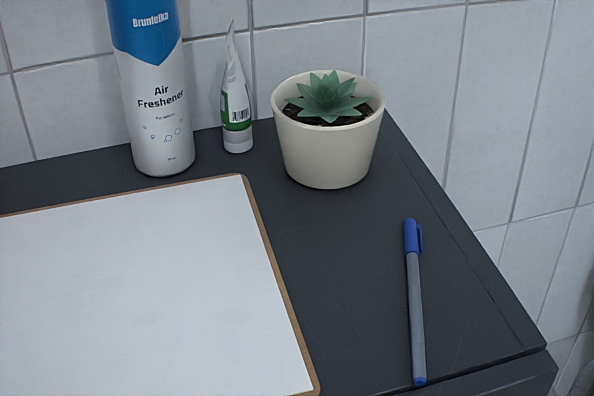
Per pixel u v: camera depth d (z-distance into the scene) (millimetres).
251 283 468
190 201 536
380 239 506
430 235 508
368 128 514
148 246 497
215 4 552
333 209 533
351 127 503
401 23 613
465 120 707
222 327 438
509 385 406
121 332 435
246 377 408
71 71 550
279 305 453
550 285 951
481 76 676
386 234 510
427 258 490
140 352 423
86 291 463
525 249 877
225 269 479
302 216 527
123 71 506
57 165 583
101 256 489
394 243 502
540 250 888
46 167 581
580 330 1065
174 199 538
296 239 507
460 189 769
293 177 556
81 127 586
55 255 490
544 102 723
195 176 567
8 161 585
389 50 628
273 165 577
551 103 727
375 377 411
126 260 486
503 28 647
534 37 664
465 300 458
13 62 529
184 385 403
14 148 579
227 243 499
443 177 753
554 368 413
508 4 630
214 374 410
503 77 685
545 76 700
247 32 578
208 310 450
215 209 528
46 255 490
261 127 621
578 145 783
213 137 610
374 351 427
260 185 557
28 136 577
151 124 531
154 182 562
